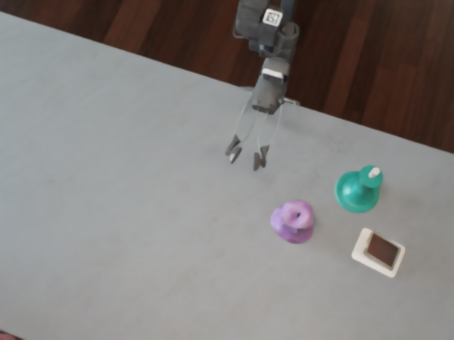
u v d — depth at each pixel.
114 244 1.090
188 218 1.112
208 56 2.123
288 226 1.019
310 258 1.085
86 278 1.065
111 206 1.119
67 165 1.151
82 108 1.201
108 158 1.158
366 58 2.129
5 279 1.062
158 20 2.181
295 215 1.008
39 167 1.149
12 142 1.169
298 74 2.098
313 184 1.143
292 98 2.060
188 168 1.152
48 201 1.122
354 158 1.166
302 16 2.198
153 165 1.154
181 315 1.042
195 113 1.200
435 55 2.138
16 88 1.217
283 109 1.207
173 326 1.034
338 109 2.045
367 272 1.077
